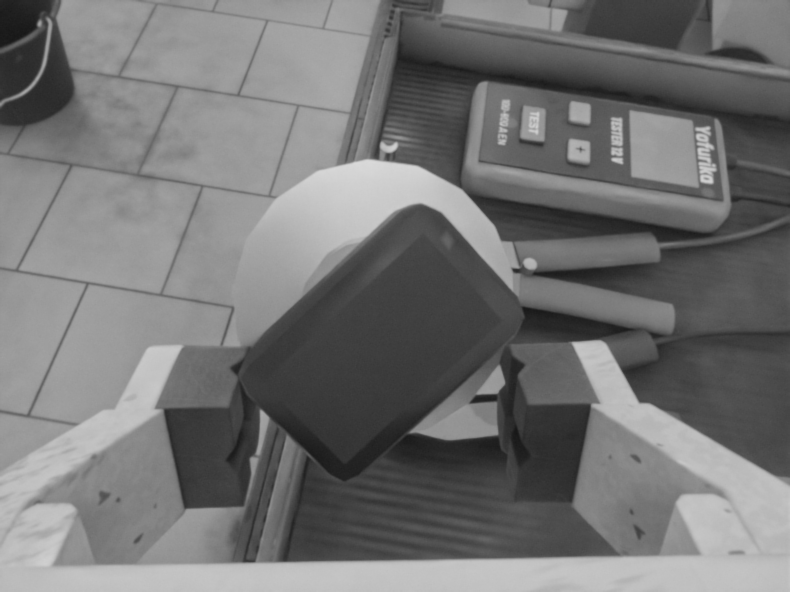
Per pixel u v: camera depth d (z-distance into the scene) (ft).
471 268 0.221
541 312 1.312
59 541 0.210
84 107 5.095
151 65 5.359
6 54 4.364
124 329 4.197
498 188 1.389
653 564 0.177
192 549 3.582
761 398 1.248
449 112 1.565
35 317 4.200
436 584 0.170
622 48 1.519
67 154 4.859
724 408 1.234
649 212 1.380
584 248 1.322
